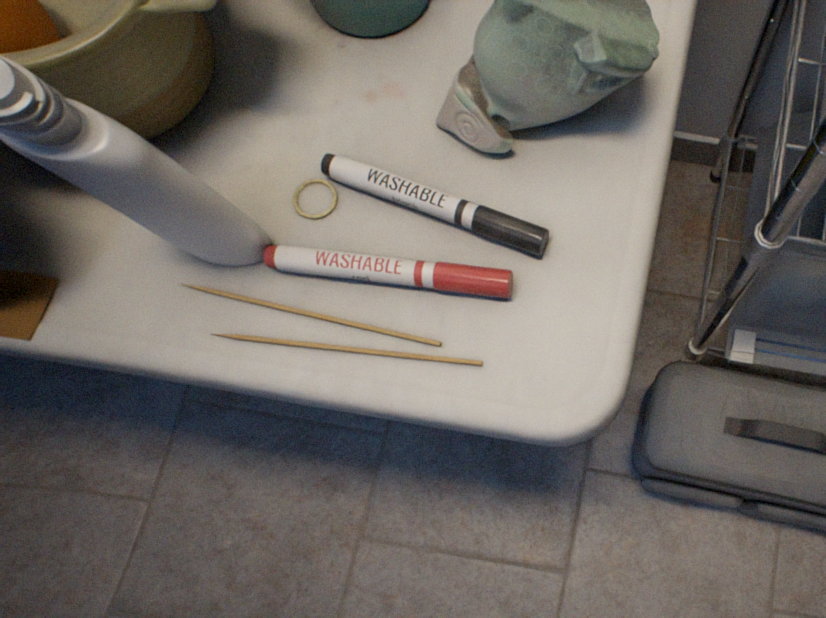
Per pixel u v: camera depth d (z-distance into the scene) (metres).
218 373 0.354
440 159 0.387
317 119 0.389
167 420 1.070
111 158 0.264
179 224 0.311
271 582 1.026
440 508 1.060
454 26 0.406
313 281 0.368
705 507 1.079
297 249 0.357
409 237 0.376
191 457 1.060
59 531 1.030
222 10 0.400
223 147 0.382
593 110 0.398
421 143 0.389
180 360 0.355
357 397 0.355
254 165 0.381
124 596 1.013
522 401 0.359
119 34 0.302
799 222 0.583
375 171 0.368
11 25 0.349
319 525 1.046
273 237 0.372
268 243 0.360
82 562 1.022
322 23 0.402
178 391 1.080
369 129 0.389
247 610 1.016
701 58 0.946
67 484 1.044
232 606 1.016
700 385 0.835
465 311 0.369
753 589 1.056
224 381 0.357
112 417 1.067
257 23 0.400
